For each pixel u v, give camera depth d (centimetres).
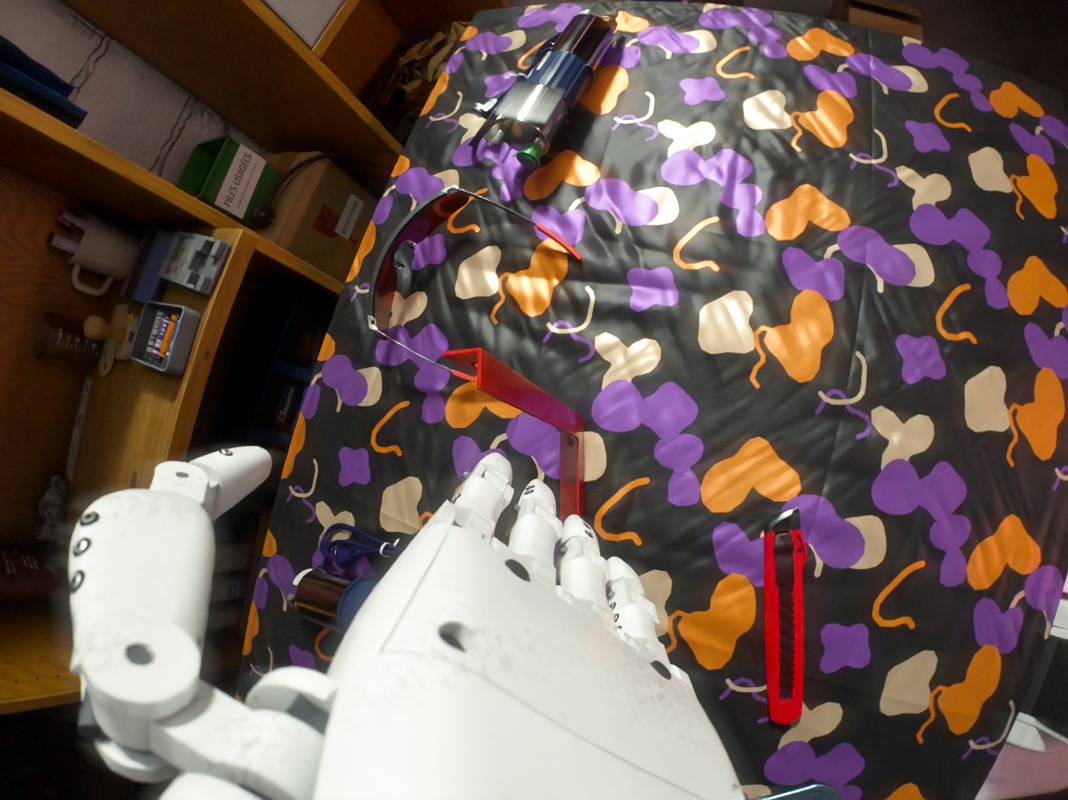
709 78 37.5
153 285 49.6
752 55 36.3
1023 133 25.7
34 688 34.7
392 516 40.9
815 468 30.2
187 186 65.3
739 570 30.9
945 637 24.4
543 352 38.6
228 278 46.3
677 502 33.2
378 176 81.2
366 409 43.8
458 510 10.9
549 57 37.1
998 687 21.7
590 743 5.2
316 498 44.3
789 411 31.4
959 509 25.7
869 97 31.8
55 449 55.7
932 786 21.8
